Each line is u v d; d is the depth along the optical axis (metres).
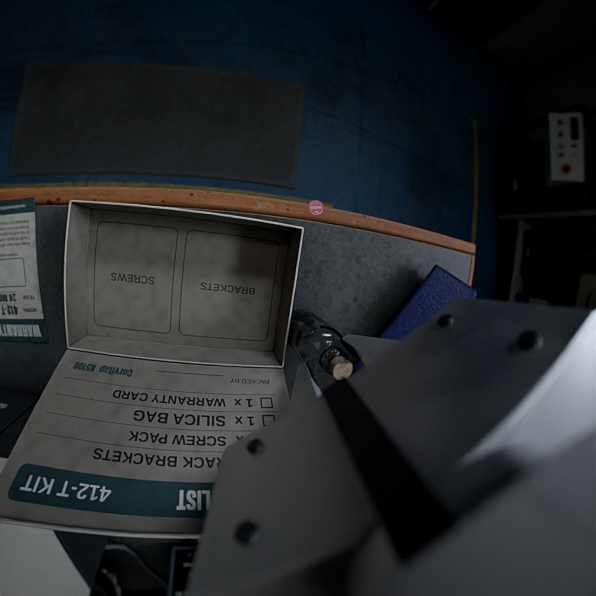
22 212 0.151
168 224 0.197
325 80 0.986
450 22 1.109
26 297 0.165
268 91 0.926
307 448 0.062
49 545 0.108
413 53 1.080
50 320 0.177
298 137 1.009
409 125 1.159
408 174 1.209
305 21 0.884
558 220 1.308
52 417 0.112
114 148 0.794
